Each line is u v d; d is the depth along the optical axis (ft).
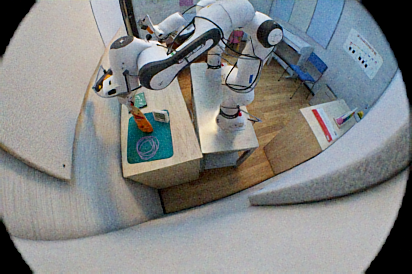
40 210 0.317
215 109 3.185
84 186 0.958
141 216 2.059
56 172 0.572
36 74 0.348
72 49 0.773
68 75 0.796
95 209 0.989
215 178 4.297
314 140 2.368
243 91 1.787
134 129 2.283
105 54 1.871
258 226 0.420
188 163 2.251
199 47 0.948
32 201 0.273
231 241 0.373
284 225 0.311
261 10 6.155
